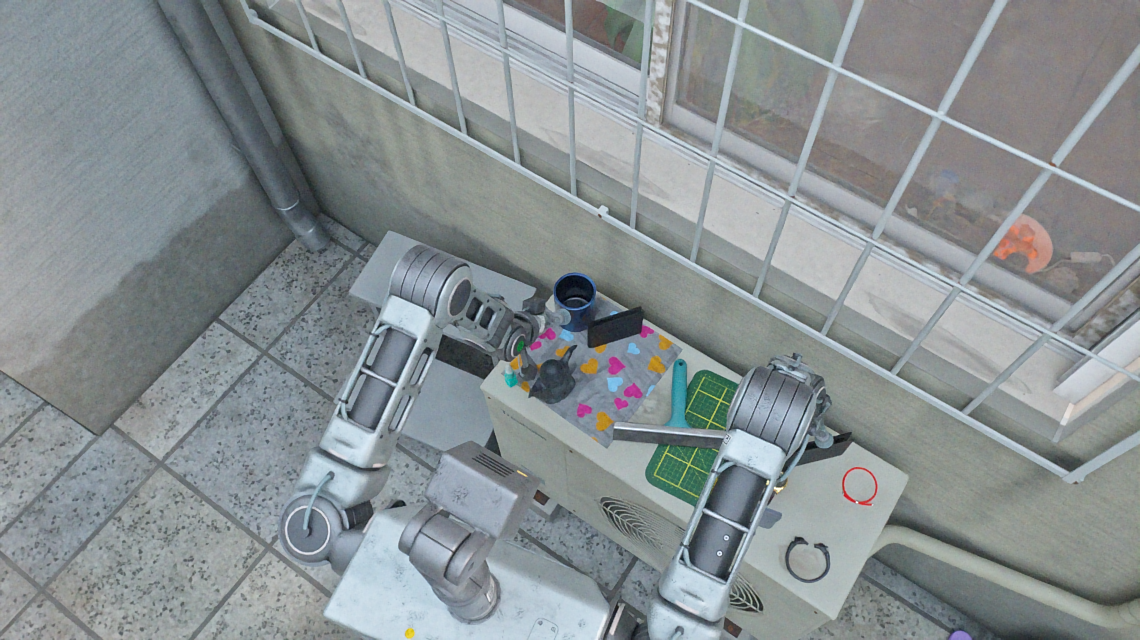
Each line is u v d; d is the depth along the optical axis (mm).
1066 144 951
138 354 2364
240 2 1925
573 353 1793
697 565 1078
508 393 1756
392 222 2431
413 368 1181
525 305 1613
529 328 1560
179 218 2232
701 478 1668
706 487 1077
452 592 895
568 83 1398
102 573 2229
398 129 1946
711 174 1370
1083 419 1346
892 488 1658
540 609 1069
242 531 2275
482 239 2146
